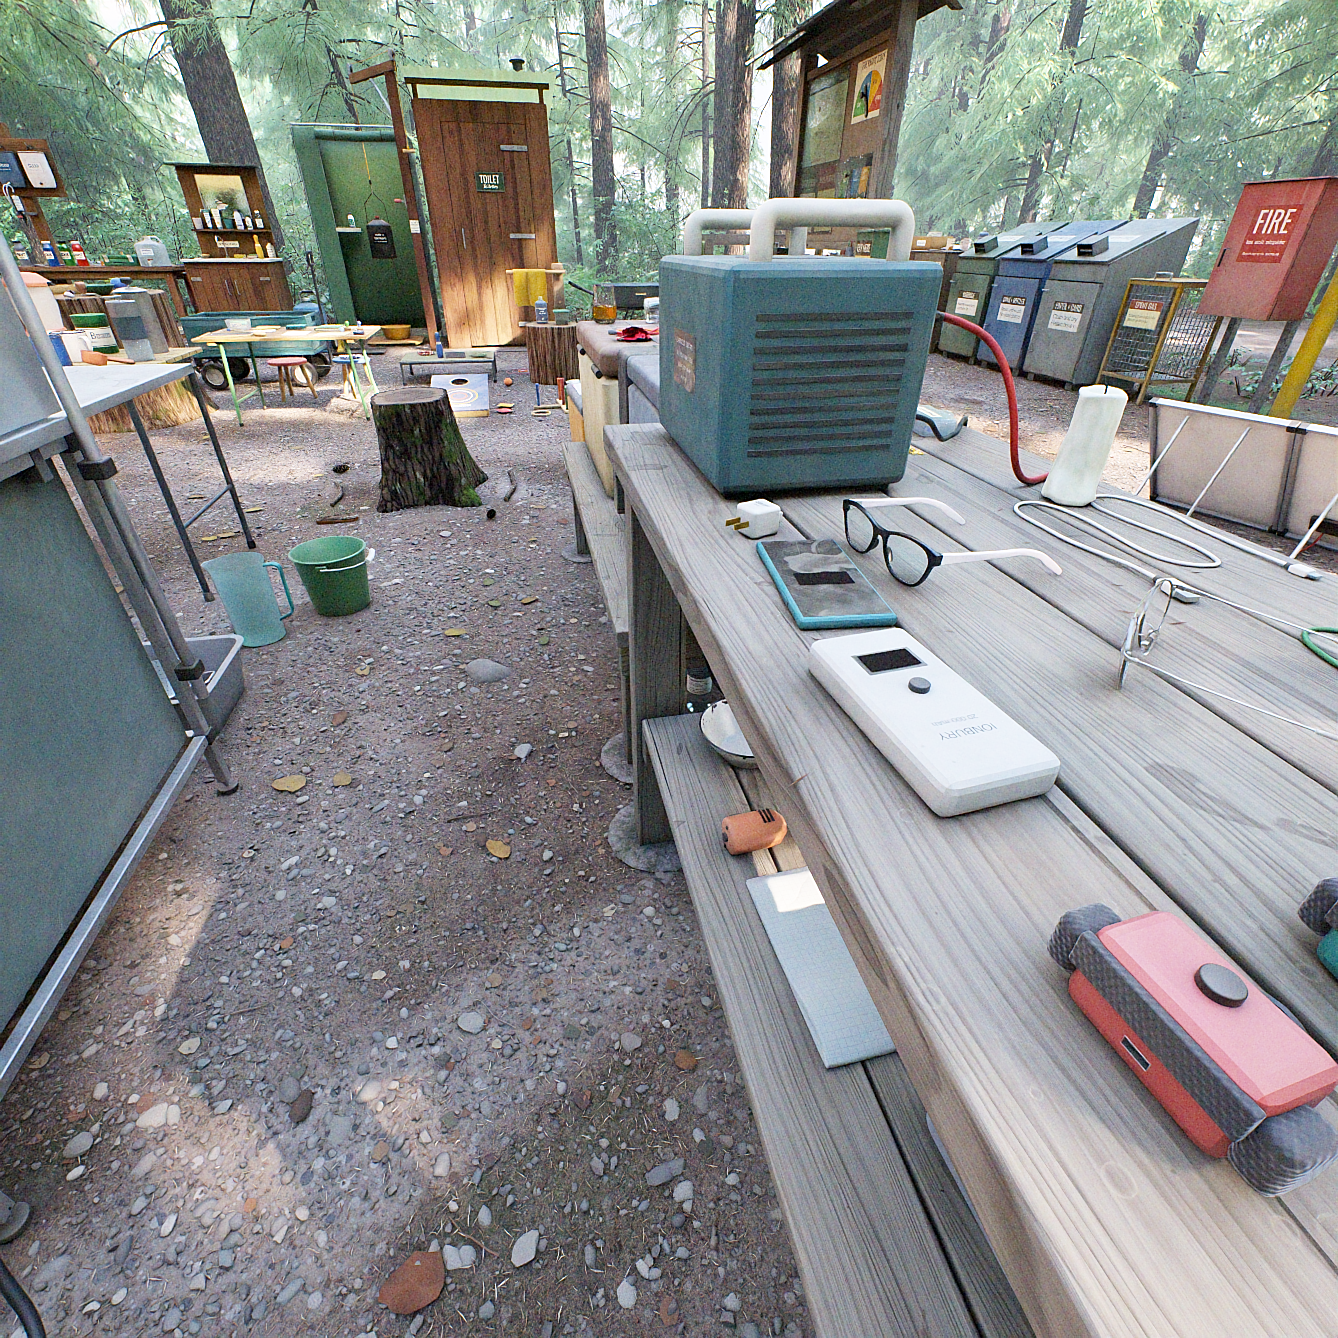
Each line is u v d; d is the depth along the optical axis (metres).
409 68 6.044
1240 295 4.341
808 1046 0.697
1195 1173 0.204
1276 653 0.463
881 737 0.361
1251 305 4.283
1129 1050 0.225
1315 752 0.373
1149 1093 0.223
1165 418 2.822
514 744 1.632
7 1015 0.880
